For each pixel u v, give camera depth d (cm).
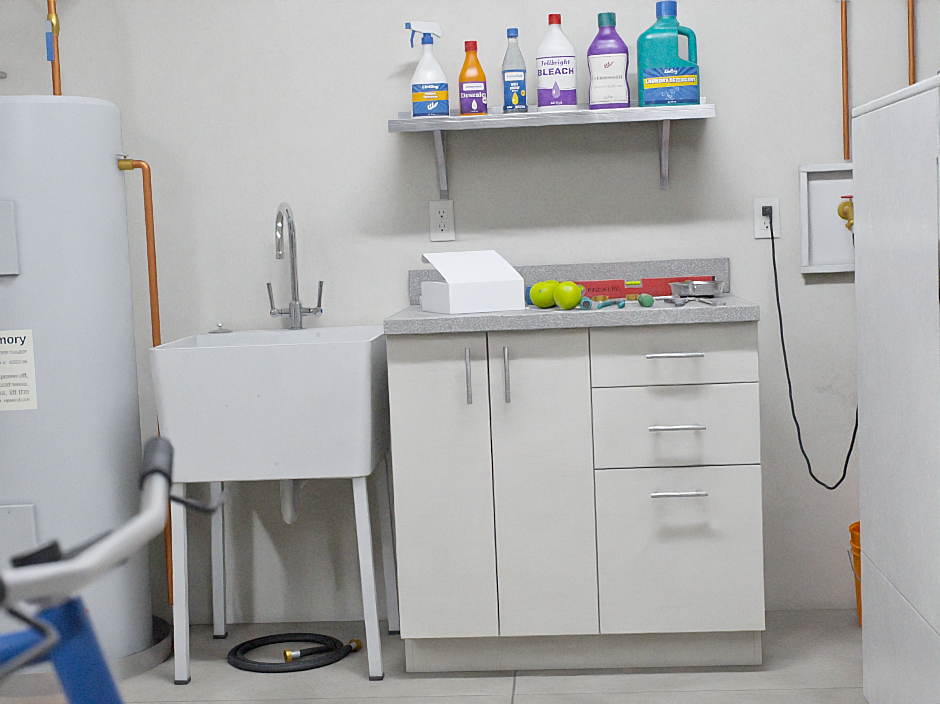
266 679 369.5
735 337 348.1
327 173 411.6
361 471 359.3
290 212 402.2
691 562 353.5
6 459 363.6
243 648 392.4
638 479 352.6
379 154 410.2
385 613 421.6
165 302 417.9
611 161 406.1
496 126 381.4
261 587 423.4
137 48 412.1
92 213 369.1
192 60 411.4
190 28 410.6
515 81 388.8
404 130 383.1
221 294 416.7
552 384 352.0
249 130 412.0
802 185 400.3
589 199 407.4
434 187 410.0
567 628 357.0
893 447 288.5
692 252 406.8
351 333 402.8
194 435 360.3
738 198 404.7
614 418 351.7
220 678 372.1
